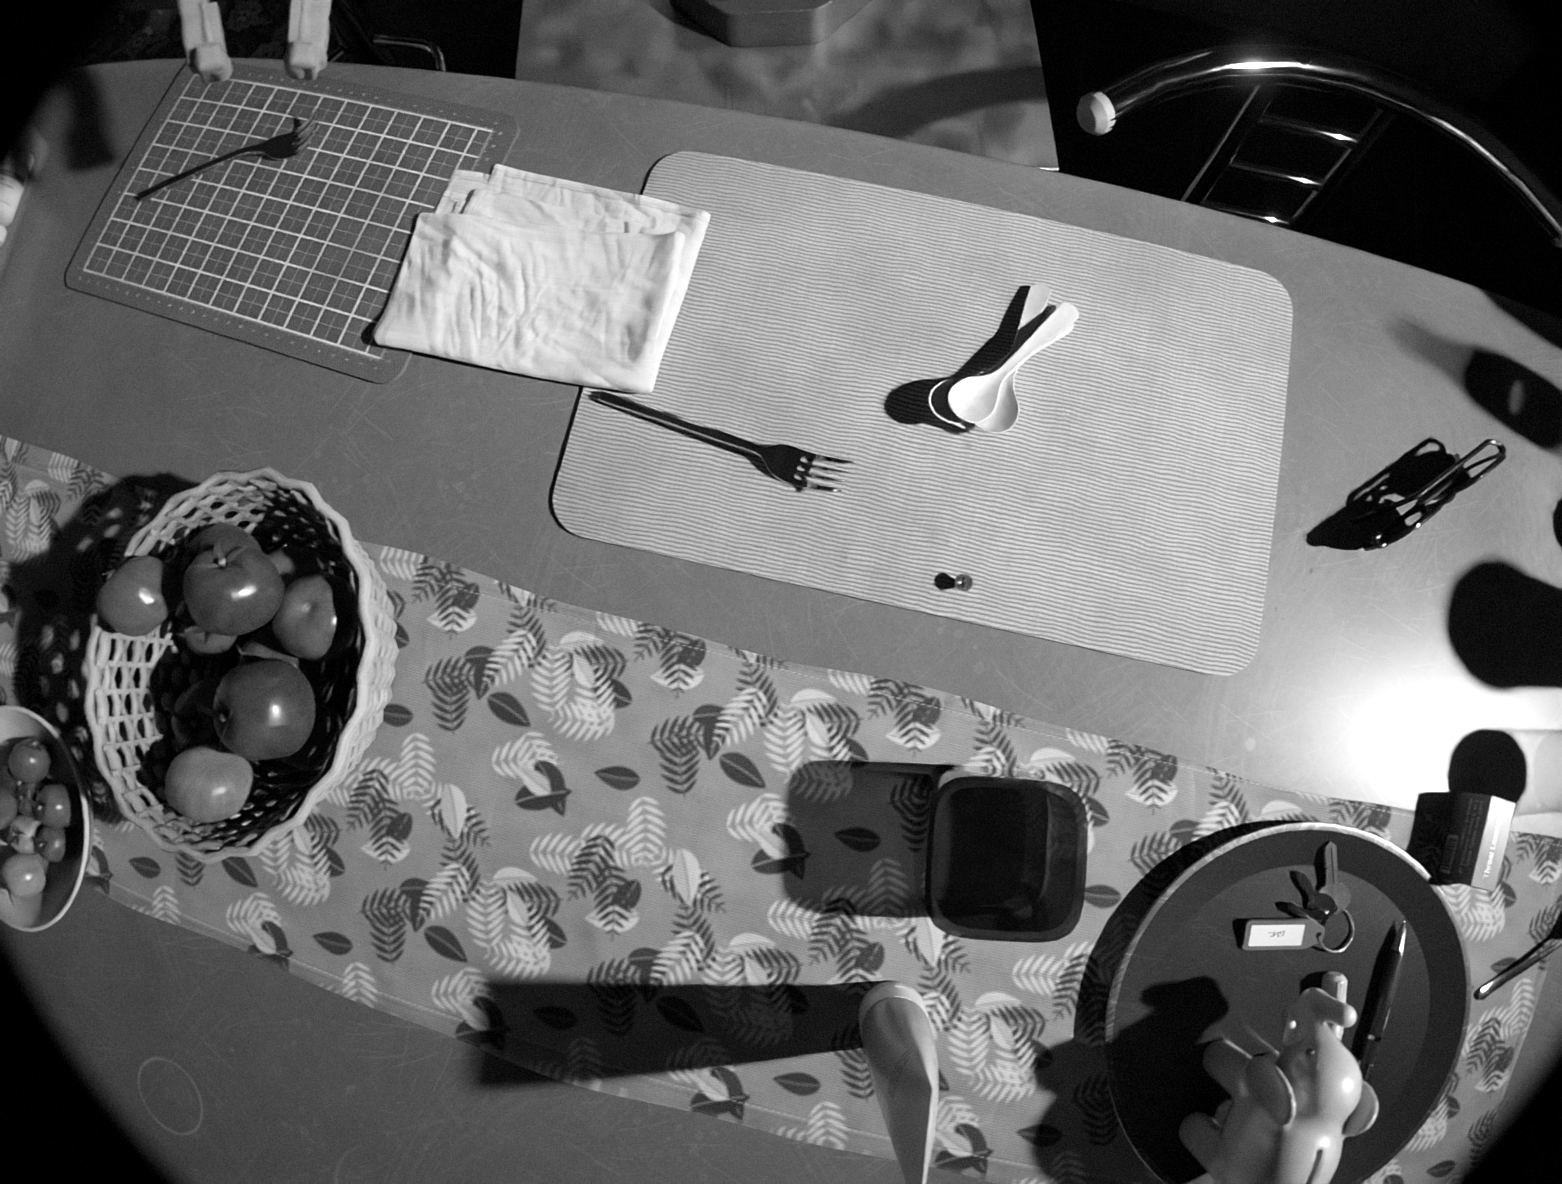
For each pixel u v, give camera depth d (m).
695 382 0.545
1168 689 0.510
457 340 0.541
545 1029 0.477
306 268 0.563
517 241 0.558
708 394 0.543
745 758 0.504
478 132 0.581
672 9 0.778
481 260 0.555
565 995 0.480
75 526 0.534
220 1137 0.461
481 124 0.582
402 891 0.491
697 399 0.543
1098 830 0.495
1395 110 0.579
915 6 0.776
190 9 0.350
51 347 0.561
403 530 0.532
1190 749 0.504
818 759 0.504
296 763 0.463
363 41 1.109
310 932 0.486
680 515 0.529
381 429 0.544
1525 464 0.534
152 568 0.431
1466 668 0.510
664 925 0.488
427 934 0.487
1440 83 1.576
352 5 1.050
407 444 0.542
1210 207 0.755
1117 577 0.520
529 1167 0.462
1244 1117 0.402
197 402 0.550
